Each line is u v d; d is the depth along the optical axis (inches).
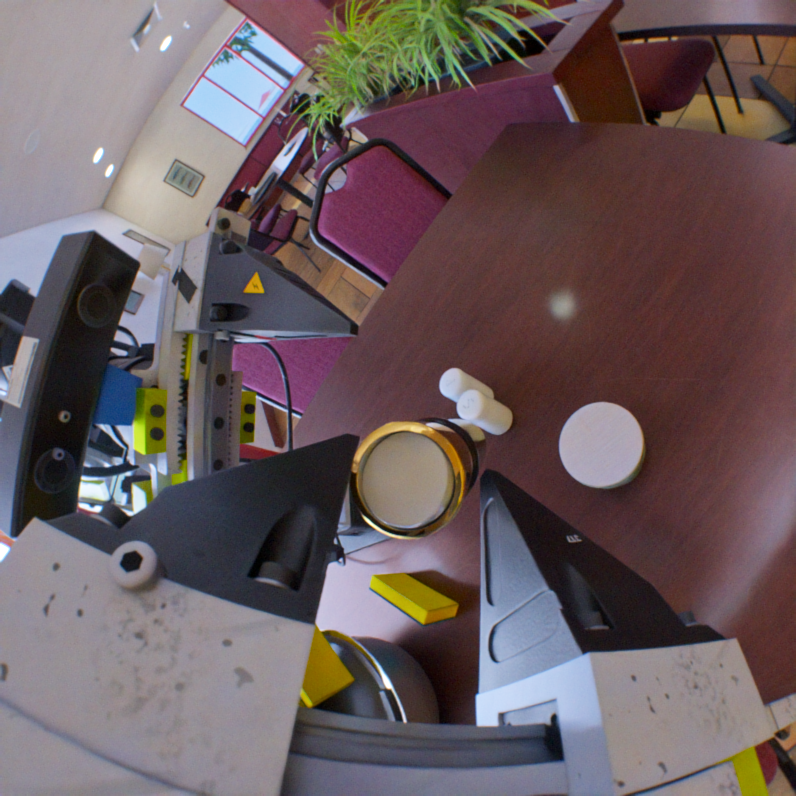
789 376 9.63
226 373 5.78
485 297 22.45
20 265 69.52
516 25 23.14
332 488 2.71
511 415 18.28
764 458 9.73
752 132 32.21
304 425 33.35
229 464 6.51
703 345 12.53
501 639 2.54
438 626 17.24
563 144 21.42
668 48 26.71
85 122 85.66
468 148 39.04
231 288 4.77
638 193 16.41
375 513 2.97
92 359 4.30
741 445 10.50
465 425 4.98
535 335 19.00
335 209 35.81
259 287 4.71
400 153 35.34
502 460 18.14
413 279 28.53
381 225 38.30
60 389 3.79
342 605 22.60
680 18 15.81
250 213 110.93
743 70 33.20
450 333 23.67
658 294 14.54
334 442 3.55
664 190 15.27
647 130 16.69
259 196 111.59
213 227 5.37
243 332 5.03
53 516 3.72
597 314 16.66
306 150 200.19
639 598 2.21
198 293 4.80
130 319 93.66
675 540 11.29
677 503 11.70
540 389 17.84
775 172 10.81
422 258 28.64
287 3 43.12
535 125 24.11
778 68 28.54
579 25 18.03
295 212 111.73
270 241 106.09
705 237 13.26
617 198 17.34
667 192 15.12
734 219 12.27
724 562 9.70
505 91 23.59
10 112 44.03
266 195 101.54
